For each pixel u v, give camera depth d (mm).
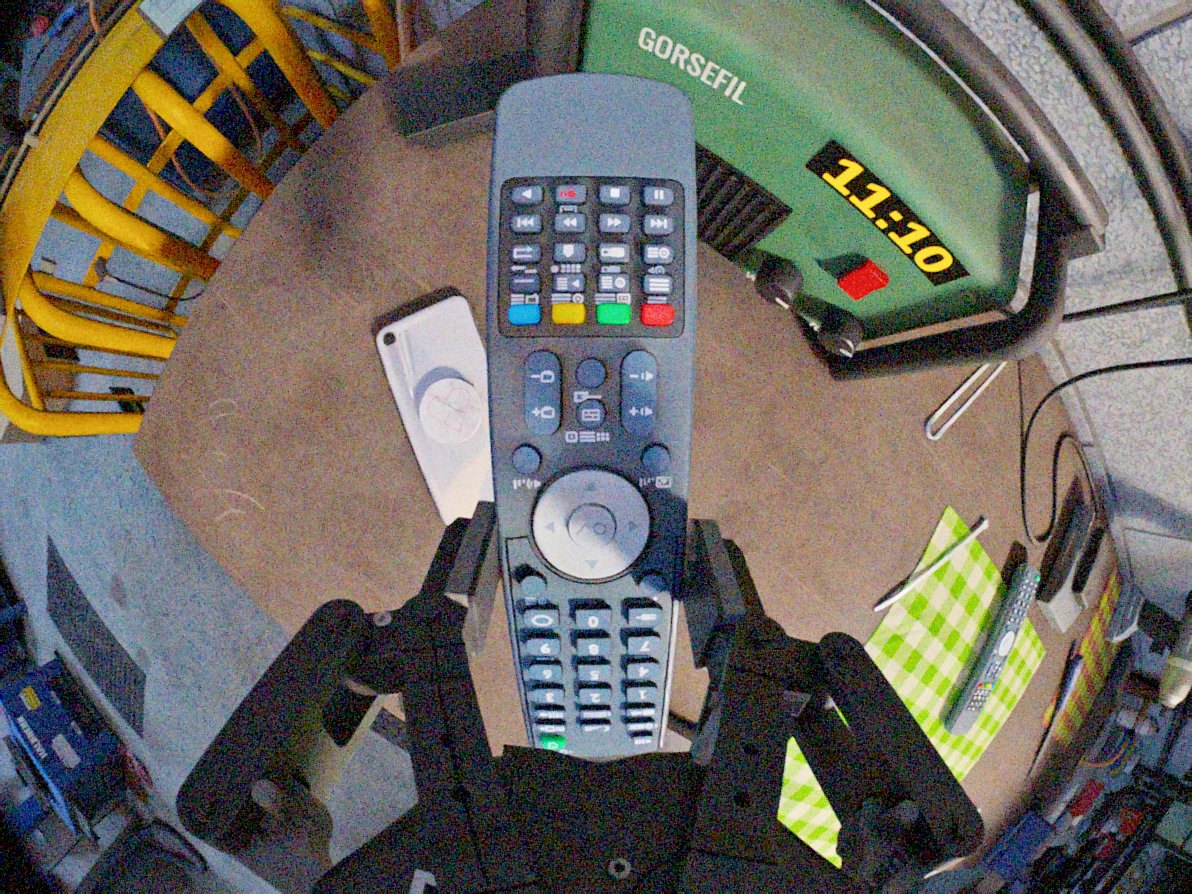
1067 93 141
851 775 64
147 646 919
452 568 93
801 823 326
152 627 930
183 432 239
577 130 95
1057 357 352
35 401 272
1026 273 313
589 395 108
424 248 268
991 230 142
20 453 725
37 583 738
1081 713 446
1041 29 116
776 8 125
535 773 55
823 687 79
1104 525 410
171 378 235
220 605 996
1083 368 321
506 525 113
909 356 218
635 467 112
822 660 79
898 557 329
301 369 256
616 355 106
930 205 139
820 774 73
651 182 99
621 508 113
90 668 816
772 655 80
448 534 108
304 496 258
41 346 650
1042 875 1586
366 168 258
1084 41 89
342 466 263
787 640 84
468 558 96
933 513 334
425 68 261
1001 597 357
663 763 60
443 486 267
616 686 125
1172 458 244
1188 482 227
